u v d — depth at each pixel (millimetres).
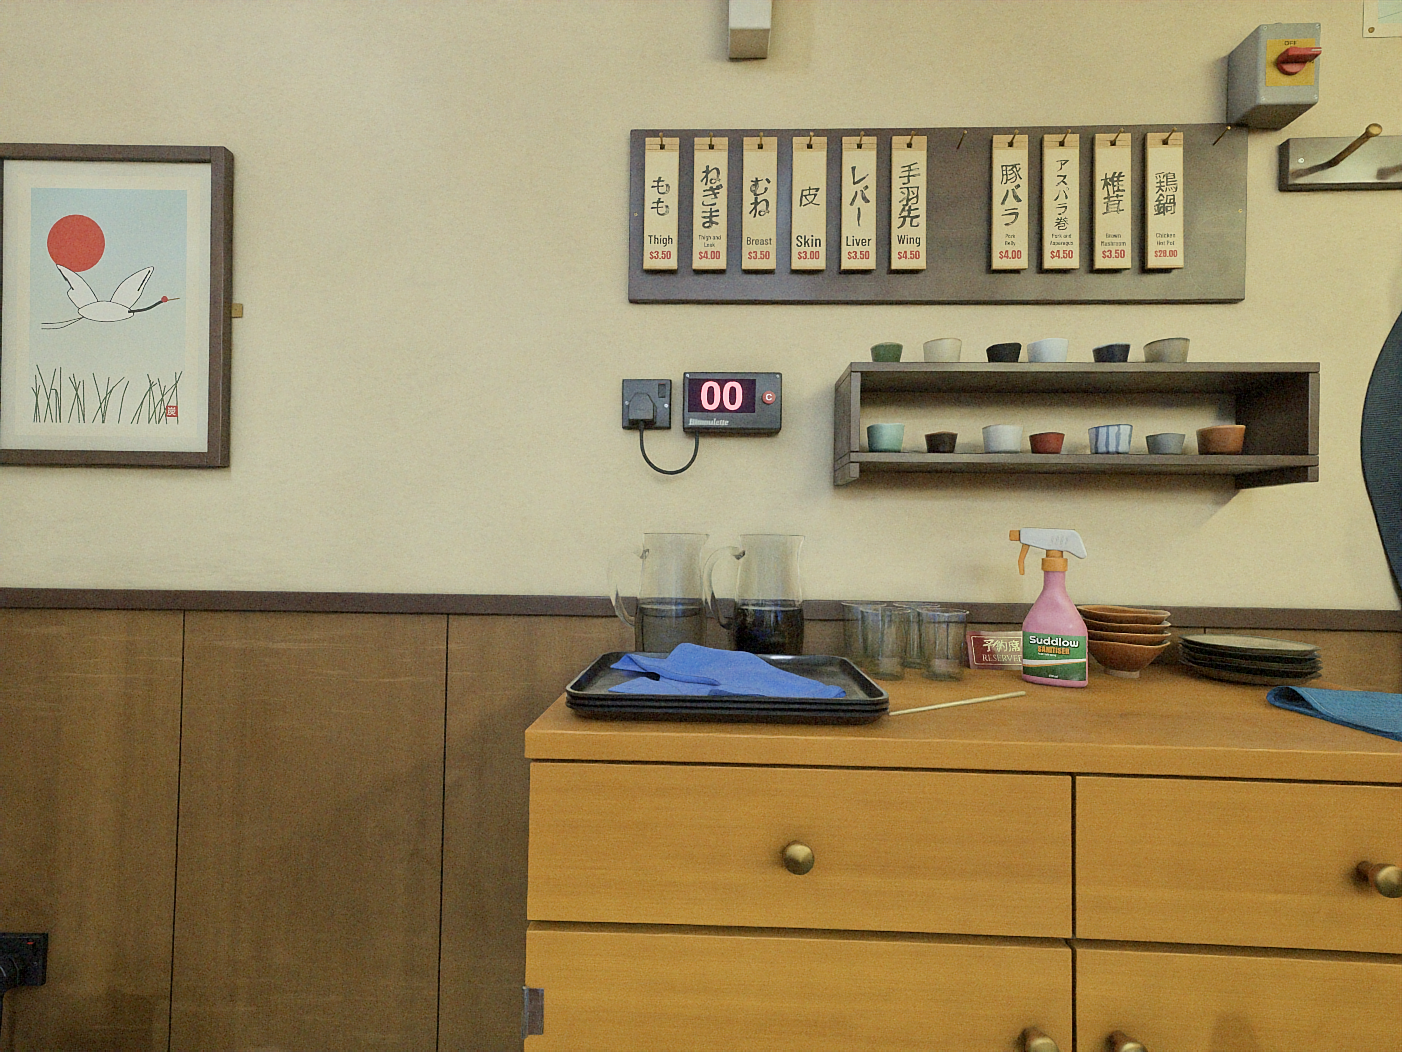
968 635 1003
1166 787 620
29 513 1116
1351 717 719
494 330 1098
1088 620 953
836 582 1078
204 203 1100
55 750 1110
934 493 1075
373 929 1092
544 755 634
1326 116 1065
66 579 1113
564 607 1078
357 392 1103
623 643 1086
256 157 1112
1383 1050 612
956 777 625
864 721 660
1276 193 1066
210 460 1085
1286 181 1051
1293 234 1064
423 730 1094
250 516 1106
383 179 1106
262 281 1110
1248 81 1026
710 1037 629
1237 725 696
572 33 1100
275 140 1112
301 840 1097
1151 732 662
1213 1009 617
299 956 1095
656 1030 630
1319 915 615
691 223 1077
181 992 1100
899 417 1078
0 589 1103
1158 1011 618
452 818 1091
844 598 1077
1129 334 1070
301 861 1097
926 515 1075
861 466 998
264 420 1107
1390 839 614
